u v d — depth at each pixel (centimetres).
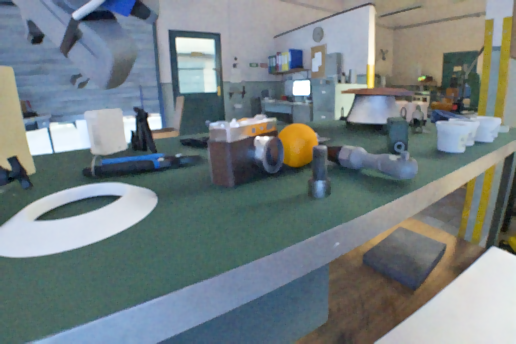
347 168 44.5
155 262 18.9
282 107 399.7
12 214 25.0
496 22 105.3
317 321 31.1
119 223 23.7
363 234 28.1
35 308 13.2
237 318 23.1
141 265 18.4
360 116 90.6
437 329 28.1
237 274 18.8
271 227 25.0
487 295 32.6
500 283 34.6
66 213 26.1
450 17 591.7
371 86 334.9
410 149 59.0
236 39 460.9
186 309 16.6
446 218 182.5
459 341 26.1
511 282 34.6
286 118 487.7
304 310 29.0
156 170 43.4
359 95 92.4
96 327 13.0
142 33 356.1
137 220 25.3
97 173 38.4
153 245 21.2
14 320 12.1
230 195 32.8
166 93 406.0
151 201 29.6
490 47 109.6
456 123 59.4
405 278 91.9
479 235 127.9
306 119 351.7
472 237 131.3
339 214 27.7
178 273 17.8
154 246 21.0
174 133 328.0
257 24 479.5
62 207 27.6
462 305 31.4
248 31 471.7
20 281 15.2
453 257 107.9
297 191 34.3
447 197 220.4
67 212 26.4
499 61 107.8
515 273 36.4
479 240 129.4
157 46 381.2
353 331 73.8
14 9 253.3
